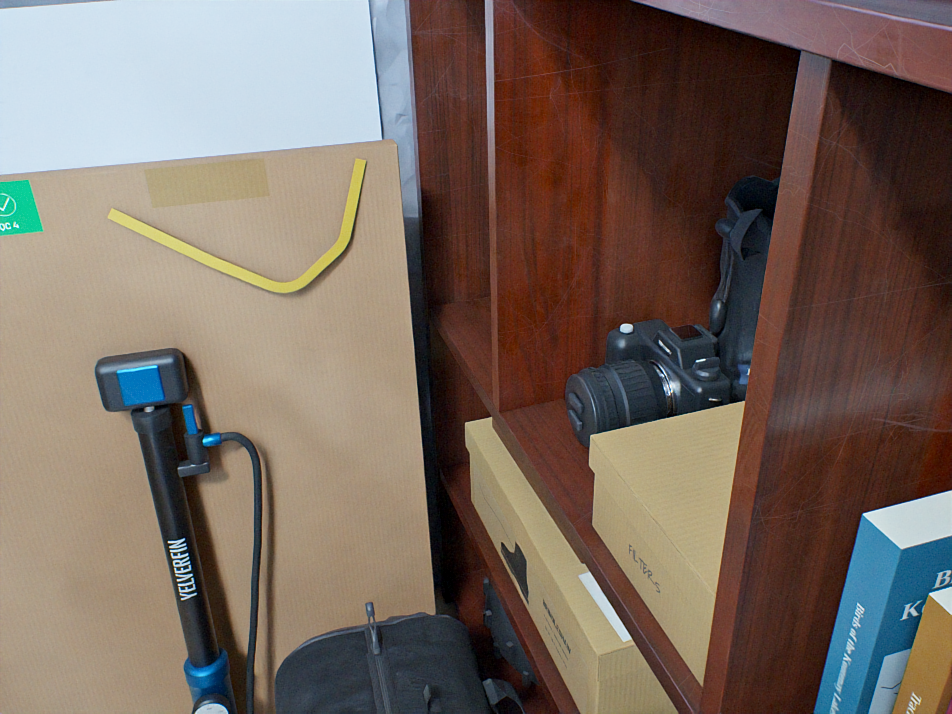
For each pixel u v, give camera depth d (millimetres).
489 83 666
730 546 447
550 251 742
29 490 855
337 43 871
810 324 374
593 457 633
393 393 905
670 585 557
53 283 776
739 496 429
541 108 678
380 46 898
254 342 845
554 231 734
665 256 783
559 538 830
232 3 814
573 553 812
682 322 825
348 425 909
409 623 911
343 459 925
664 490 576
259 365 856
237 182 776
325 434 907
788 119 755
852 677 423
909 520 388
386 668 863
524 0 635
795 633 481
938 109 341
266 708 1047
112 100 802
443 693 836
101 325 802
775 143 763
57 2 767
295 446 904
